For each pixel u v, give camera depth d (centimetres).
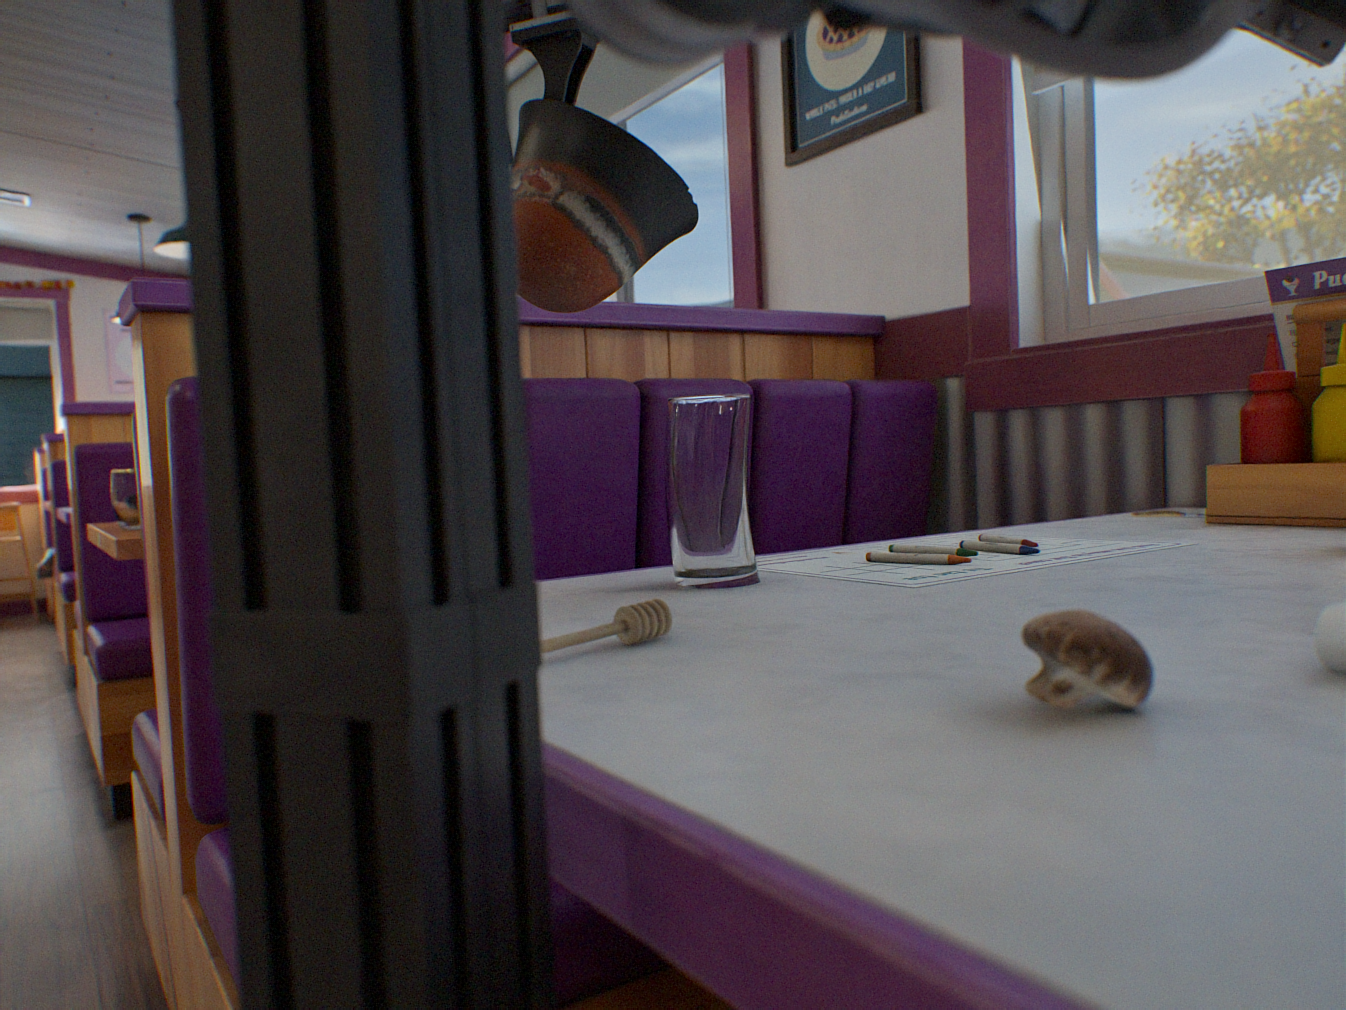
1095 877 22.3
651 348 152.4
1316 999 17.2
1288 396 102.9
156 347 116.0
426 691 24.1
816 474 151.7
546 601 70.5
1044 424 150.3
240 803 26.0
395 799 24.1
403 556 23.7
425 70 24.9
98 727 246.8
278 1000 26.3
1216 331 127.3
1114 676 33.9
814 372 170.2
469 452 26.3
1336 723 33.0
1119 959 18.8
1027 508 155.0
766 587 72.5
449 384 25.5
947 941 19.8
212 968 100.7
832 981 21.2
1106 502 143.9
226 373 25.2
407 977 24.3
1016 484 155.6
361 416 23.7
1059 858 23.4
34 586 660.9
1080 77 22.0
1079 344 143.7
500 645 27.2
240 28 24.3
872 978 20.2
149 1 315.9
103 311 678.9
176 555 107.2
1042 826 25.4
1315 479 98.0
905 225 172.2
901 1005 19.6
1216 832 24.5
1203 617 53.0
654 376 152.8
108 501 276.1
